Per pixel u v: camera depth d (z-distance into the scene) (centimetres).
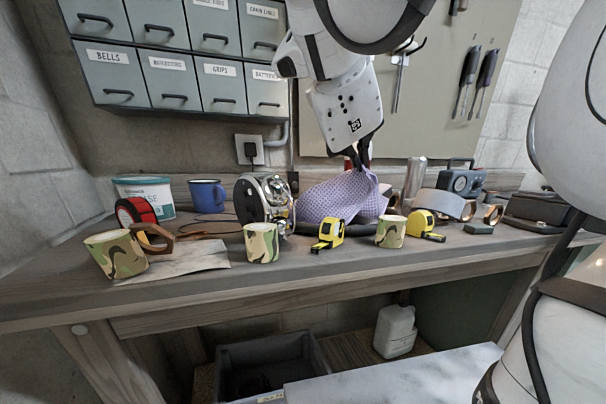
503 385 18.5
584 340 13.3
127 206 41.7
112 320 35.9
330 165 91.3
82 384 52.5
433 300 121.0
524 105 106.0
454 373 39.1
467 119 97.1
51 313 28.1
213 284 33.0
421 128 92.8
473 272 59.3
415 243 46.5
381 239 43.5
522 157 120.2
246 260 37.5
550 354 14.8
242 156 77.0
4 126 44.1
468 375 38.8
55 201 53.9
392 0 16.9
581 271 16.5
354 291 49.3
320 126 39.2
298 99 75.4
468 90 87.7
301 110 76.9
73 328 34.0
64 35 56.5
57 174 56.1
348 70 31.2
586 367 13.1
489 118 103.5
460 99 92.2
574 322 14.1
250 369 105.6
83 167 67.4
